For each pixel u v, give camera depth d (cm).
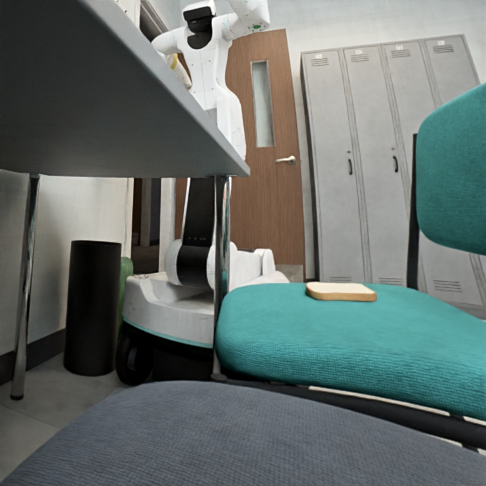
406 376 34.1
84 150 65.2
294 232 247.1
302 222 247.1
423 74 226.5
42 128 49.2
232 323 49.8
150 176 106.5
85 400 96.7
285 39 300.6
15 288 115.7
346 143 234.6
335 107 245.9
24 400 93.9
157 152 63.3
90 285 124.2
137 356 107.6
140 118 41.0
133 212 624.1
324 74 256.9
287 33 325.0
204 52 139.4
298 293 62.5
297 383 37.2
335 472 18.6
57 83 31.1
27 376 108.9
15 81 31.2
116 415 24.6
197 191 122.5
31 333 118.7
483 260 179.7
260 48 308.0
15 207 122.4
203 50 139.8
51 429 81.6
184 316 97.4
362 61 248.0
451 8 269.4
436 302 54.1
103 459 19.4
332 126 242.4
